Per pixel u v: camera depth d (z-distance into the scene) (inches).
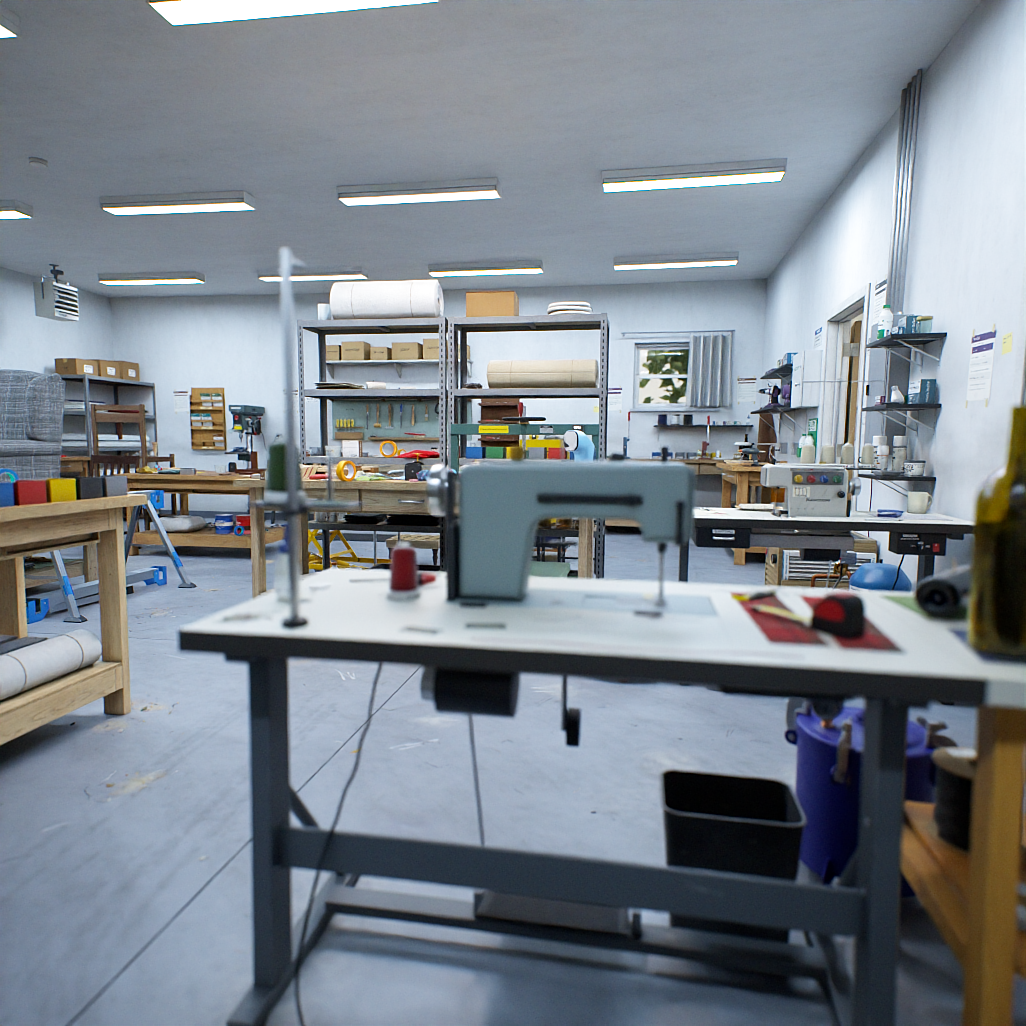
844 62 147.33
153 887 69.49
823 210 232.18
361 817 81.89
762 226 254.70
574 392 172.39
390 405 368.71
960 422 128.54
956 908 48.71
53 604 173.99
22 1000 56.17
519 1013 54.44
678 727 108.28
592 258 298.09
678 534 52.89
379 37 138.50
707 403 337.86
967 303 127.54
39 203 239.57
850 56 145.15
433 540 255.64
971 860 44.35
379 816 82.11
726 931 60.27
